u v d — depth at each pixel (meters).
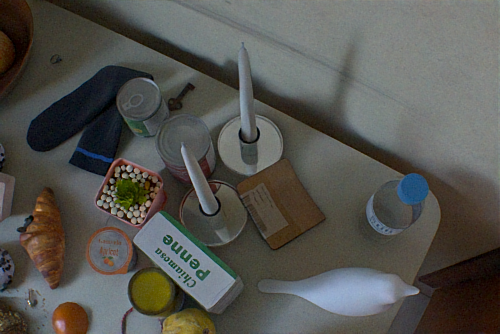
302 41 0.680
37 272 0.765
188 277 0.578
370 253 0.772
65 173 0.813
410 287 0.576
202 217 0.781
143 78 0.769
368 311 0.622
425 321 1.396
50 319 0.744
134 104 0.761
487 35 0.473
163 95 0.850
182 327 0.685
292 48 0.711
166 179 0.808
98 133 0.823
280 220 0.780
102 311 0.749
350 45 0.629
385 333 0.736
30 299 0.753
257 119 0.826
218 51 0.840
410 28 0.535
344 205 0.794
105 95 0.828
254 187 0.781
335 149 0.820
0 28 0.882
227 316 0.747
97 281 0.762
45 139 0.821
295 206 0.788
